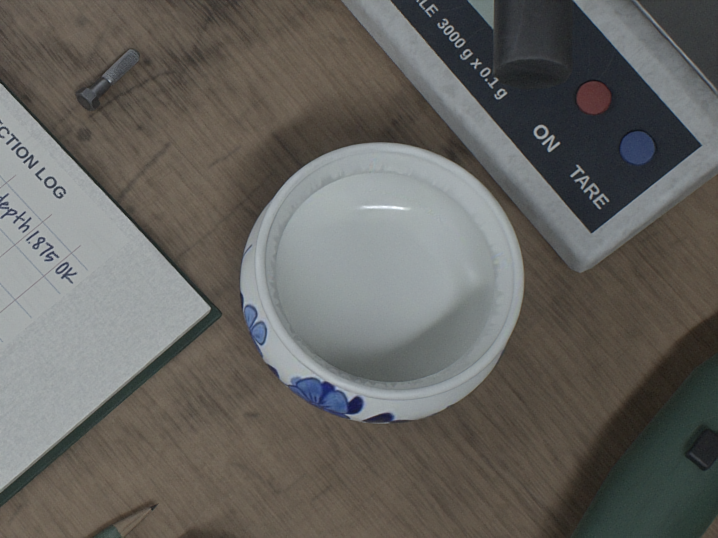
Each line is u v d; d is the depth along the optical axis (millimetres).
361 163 849
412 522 845
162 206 885
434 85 888
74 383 848
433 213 878
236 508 844
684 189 861
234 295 874
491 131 880
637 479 817
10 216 869
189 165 892
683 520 811
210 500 845
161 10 916
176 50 910
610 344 874
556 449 858
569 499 852
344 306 869
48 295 858
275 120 901
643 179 863
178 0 918
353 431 857
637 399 867
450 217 875
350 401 826
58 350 852
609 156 867
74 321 856
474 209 846
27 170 876
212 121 899
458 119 886
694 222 894
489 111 881
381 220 882
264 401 859
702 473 815
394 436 857
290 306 868
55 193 873
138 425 854
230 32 914
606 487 825
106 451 849
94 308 858
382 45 906
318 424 857
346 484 849
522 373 868
